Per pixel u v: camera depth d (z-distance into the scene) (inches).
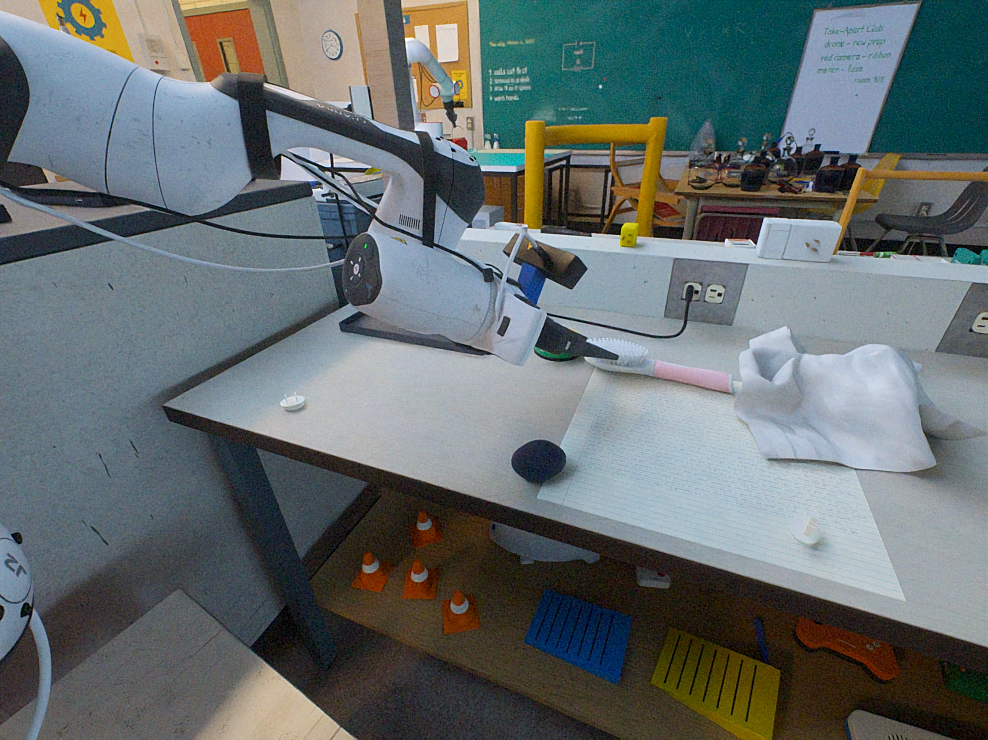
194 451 29.29
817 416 21.90
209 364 29.18
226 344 30.05
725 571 15.28
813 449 19.73
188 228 26.43
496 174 105.79
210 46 197.02
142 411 25.87
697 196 93.87
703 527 16.81
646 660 31.94
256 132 14.69
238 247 29.61
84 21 117.76
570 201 170.06
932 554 15.62
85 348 22.79
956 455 19.98
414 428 22.47
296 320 35.29
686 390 24.98
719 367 27.14
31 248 20.24
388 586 37.34
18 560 8.67
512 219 109.69
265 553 32.40
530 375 26.76
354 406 24.27
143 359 25.42
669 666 31.32
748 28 129.01
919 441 18.24
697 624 34.09
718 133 143.68
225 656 19.61
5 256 19.51
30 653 22.93
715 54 134.52
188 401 25.02
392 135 16.62
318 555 42.99
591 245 34.20
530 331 17.73
